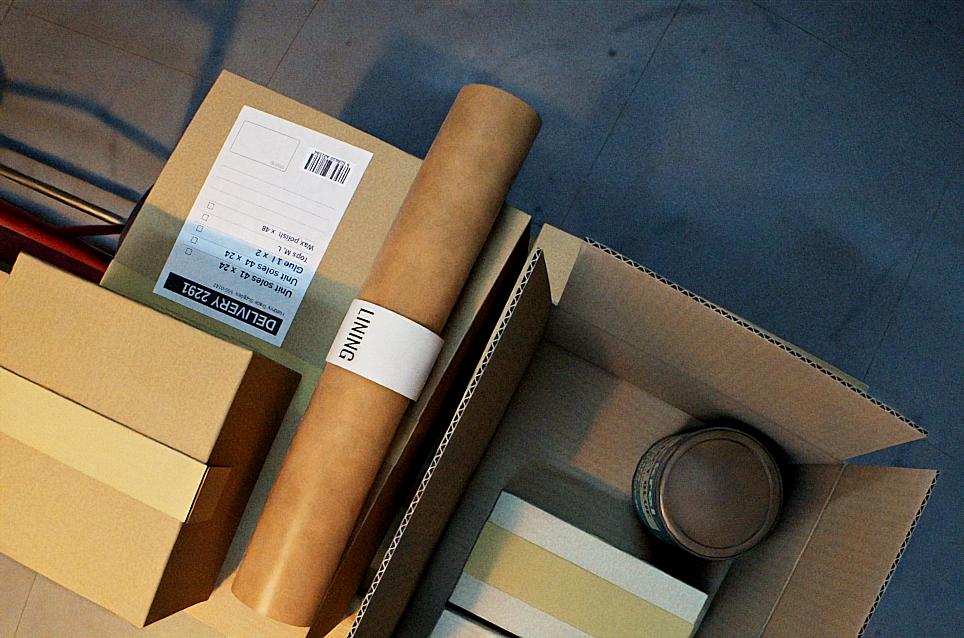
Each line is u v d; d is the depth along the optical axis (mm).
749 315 1171
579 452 789
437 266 698
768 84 1137
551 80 1134
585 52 1130
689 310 511
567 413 785
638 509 773
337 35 1121
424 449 978
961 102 1141
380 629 594
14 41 1108
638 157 1147
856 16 1126
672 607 717
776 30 1129
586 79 1134
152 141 1131
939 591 1214
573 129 1142
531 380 782
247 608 803
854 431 562
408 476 964
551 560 711
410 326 699
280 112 757
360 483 727
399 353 702
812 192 1154
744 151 1148
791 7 1124
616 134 1143
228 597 801
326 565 735
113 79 1119
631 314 564
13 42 1108
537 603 714
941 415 1189
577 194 1152
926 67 1135
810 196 1155
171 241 767
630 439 788
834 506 619
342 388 705
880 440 552
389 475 794
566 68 1132
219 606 802
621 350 661
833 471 650
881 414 509
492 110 682
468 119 685
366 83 1130
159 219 765
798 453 692
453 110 698
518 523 708
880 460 1194
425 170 699
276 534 716
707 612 801
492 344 491
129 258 768
